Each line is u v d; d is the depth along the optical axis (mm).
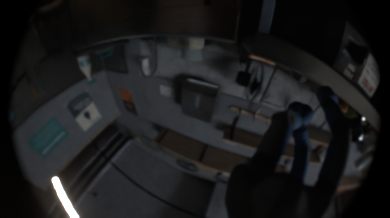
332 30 60
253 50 116
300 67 96
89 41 225
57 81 628
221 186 2035
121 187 1864
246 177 67
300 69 98
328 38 75
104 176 1932
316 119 571
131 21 144
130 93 1386
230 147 1202
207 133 1207
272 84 638
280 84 609
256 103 768
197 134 1290
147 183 2144
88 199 1219
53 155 581
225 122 1010
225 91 826
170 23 129
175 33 137
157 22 134
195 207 1804
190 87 796
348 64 54
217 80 801
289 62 101
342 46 51
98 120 1449
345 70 63
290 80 559
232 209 56
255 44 110
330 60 81
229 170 1047
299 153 85
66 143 838
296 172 75
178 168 2536
